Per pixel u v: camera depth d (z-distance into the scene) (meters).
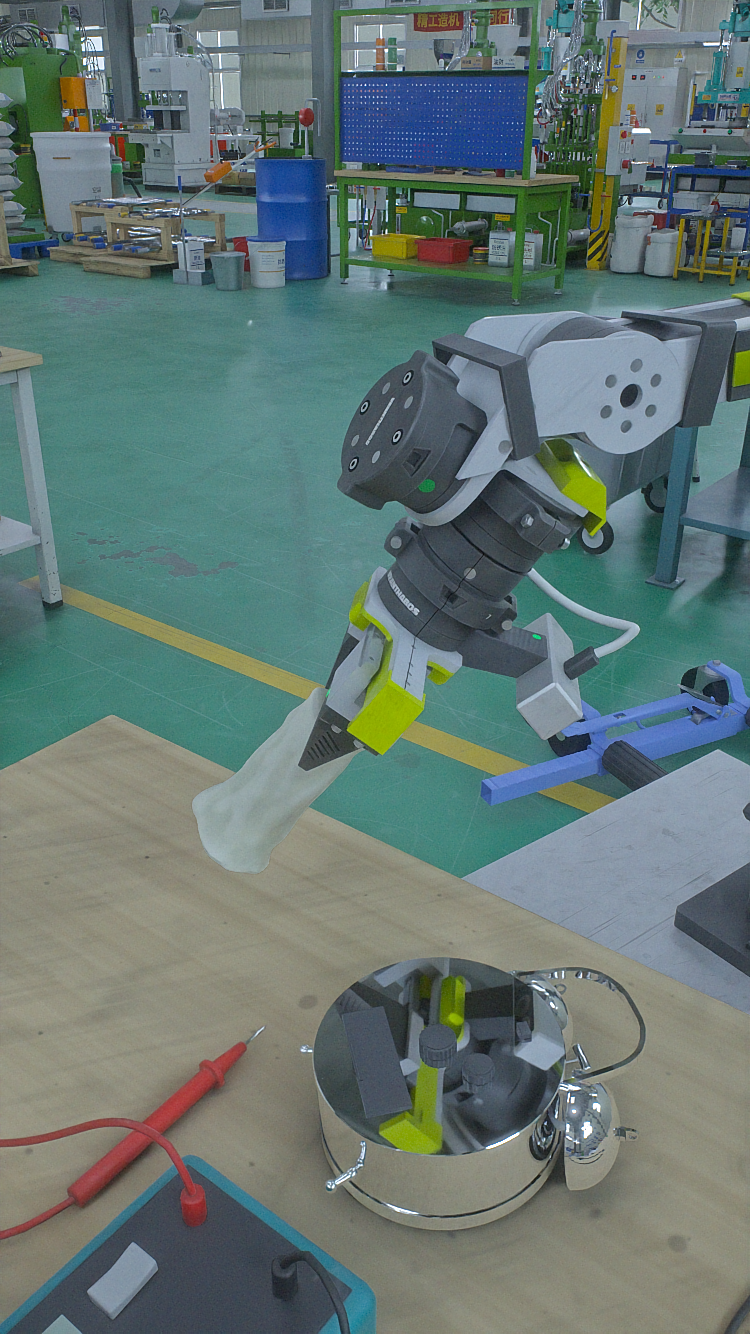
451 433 0.483
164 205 9.843
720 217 8.639
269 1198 0.503
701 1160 0.522
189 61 16.560
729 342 0.502
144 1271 0.418
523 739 2.440
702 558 3.422
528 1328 0.450
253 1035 0.577
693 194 9.008
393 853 0.735
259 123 27.075
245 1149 0.526
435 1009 0.533
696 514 3.133
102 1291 0.413
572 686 0.559
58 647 2.836
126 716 2.520
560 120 9.834
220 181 17.681
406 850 2.075
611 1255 0.479
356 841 0.746
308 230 8.572
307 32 25.287
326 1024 0.529
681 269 8.793
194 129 17.007
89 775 0.817
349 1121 0.478
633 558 3.418
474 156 7.467
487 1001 0.536
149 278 8.755
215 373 5.706
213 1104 0.550
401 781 2.286
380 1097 0.487
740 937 0.775
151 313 7.309
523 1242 0.484
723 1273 0.472
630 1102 0.552
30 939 0.657
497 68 7.200
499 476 0.511
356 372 5.749
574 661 0.562
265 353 6.169
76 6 24.047
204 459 4.333
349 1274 0.428
